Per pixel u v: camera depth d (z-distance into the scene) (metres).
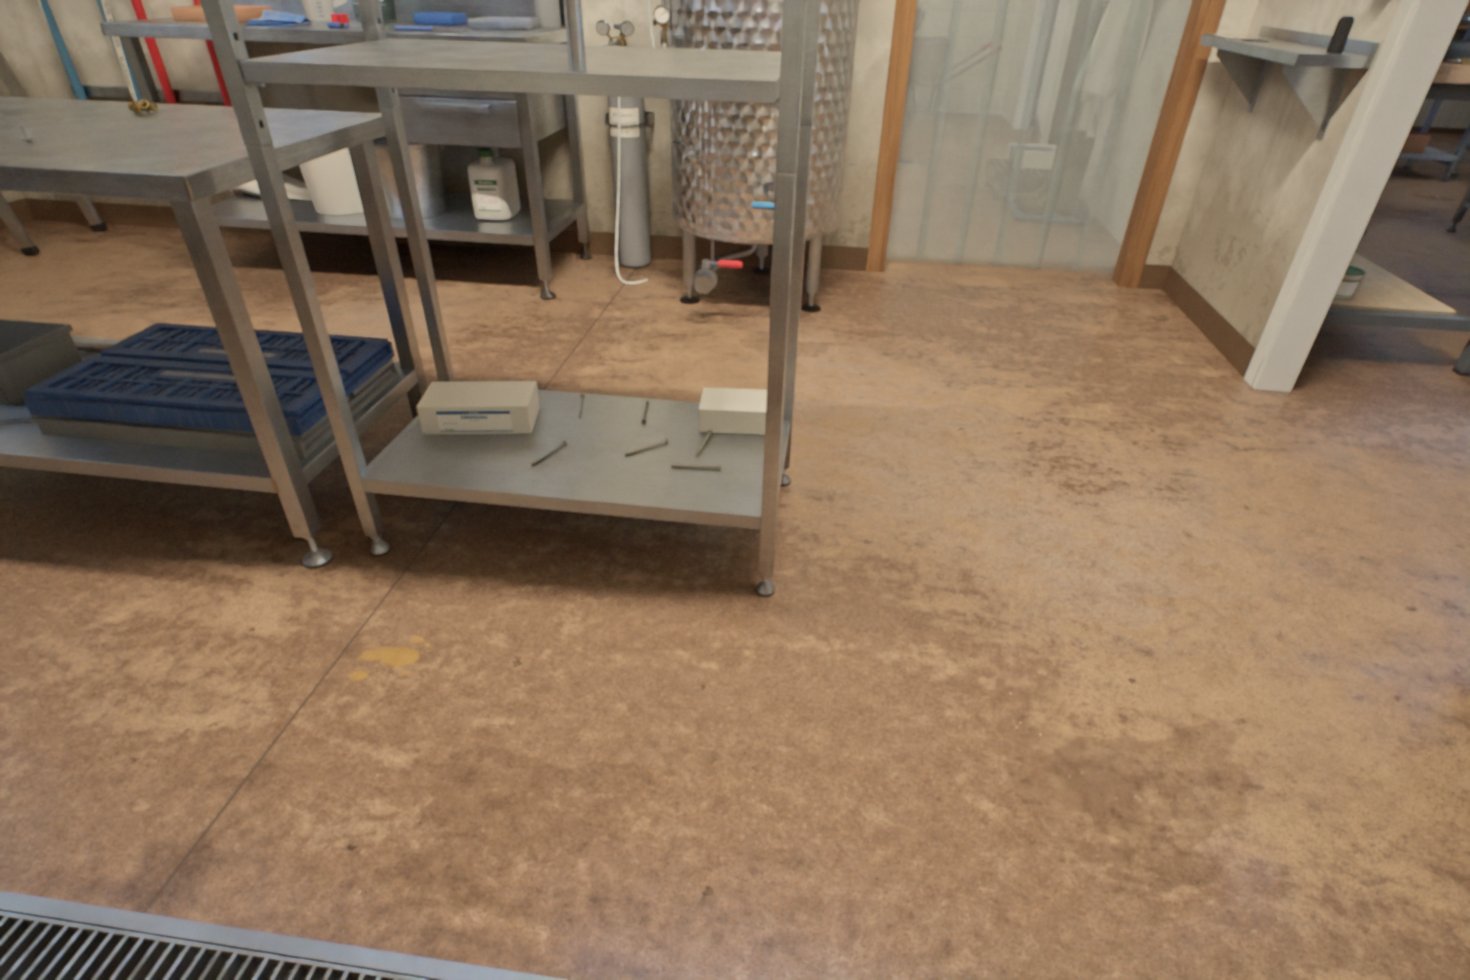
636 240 3.276
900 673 1.454
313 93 3.280
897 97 2.995
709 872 1.128
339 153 2.946
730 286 3.185
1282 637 1.553
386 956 1.024
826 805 1.222
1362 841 1.189
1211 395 2.444
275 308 2.889
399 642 1.494
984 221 4.088
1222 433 2.242
